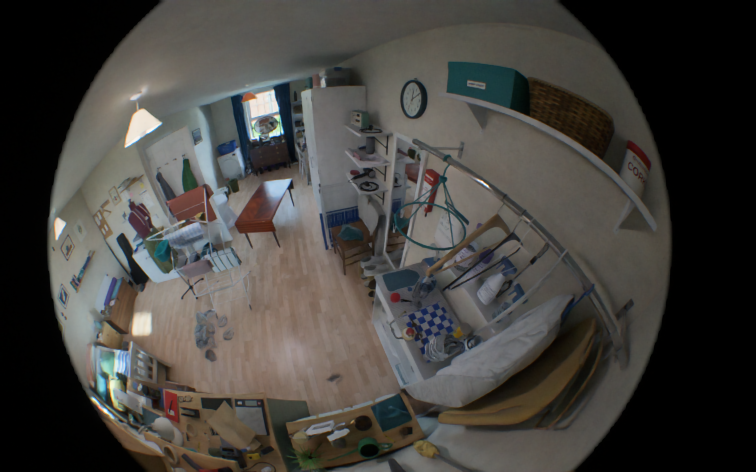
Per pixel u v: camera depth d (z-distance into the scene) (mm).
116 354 590
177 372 1212
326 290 2221
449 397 409
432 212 1167
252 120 4139
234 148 4020
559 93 166
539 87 210
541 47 165
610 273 208
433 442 527
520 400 238
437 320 1073
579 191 304
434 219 1164
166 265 1555
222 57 619
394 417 698
